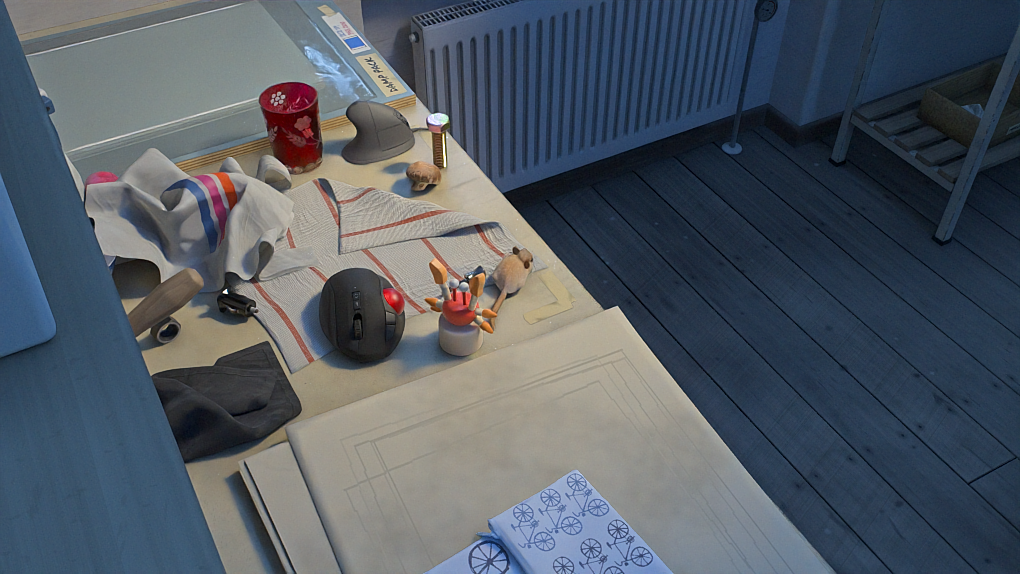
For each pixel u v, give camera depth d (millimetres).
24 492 155
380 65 1467
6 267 163
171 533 149
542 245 1203
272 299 1131
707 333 2345
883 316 2386
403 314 1101
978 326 2361
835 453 2092
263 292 1141
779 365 2273
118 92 1389
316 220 1236
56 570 145
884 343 2321
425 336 1093
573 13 2244
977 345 2317
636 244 2577
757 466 2069
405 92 1416
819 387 2225
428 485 927
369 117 1307
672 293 2444
